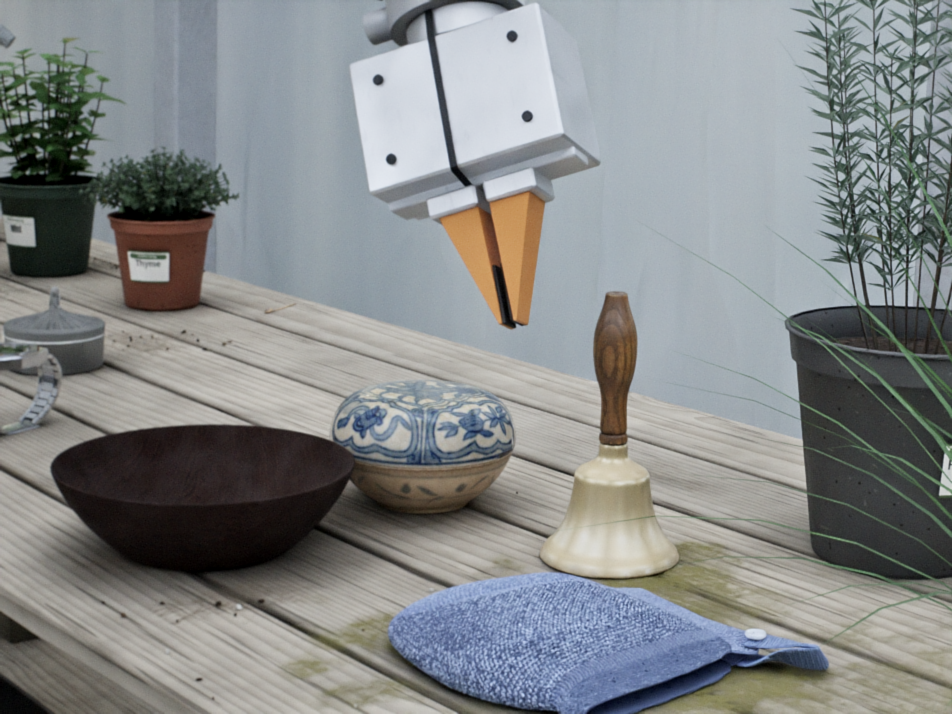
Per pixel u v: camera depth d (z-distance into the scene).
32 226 1.879
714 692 0.900
